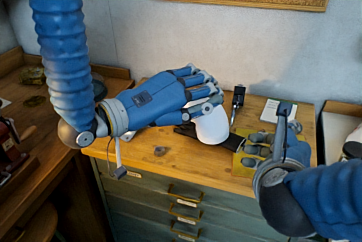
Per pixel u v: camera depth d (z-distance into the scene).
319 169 0.317
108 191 1.072
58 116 1.067
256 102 1.070
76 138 0.566
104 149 0.890
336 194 0.271
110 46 1.222
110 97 1.161
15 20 1.314
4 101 1.157
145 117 0.626
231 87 1.144
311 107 1.036
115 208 1.110
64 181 1.134
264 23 0.954
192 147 0.887
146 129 0.962
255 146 0.661
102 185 1.044
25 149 0.929
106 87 1.216
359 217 0.257
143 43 1.158
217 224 0.953
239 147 0.879
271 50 1.001
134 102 0.632
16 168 0.802
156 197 0.966
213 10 0.985
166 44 1.126
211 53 1.084
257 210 0.829
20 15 1.286
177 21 1.053
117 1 1.086
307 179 0.312
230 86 1.142
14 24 1.331
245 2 0.919
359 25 0.866
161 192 0.939
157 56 1.173
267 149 0.660
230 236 0.957
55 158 0.893
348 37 0.895
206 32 1.041
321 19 0.890
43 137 0.974
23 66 1.404
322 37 0.920
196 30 1.049
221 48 1.059
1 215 0.734
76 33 0.461
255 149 0.657
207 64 1.118
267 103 1.049
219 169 0.812
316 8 0.862
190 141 0.909
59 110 0.536
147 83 0.655
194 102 0.828
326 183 0.288
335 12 0.866
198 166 0.823
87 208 1.209
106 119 0.599
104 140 0.923
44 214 1.078
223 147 0.866
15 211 0.749
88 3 1.132
